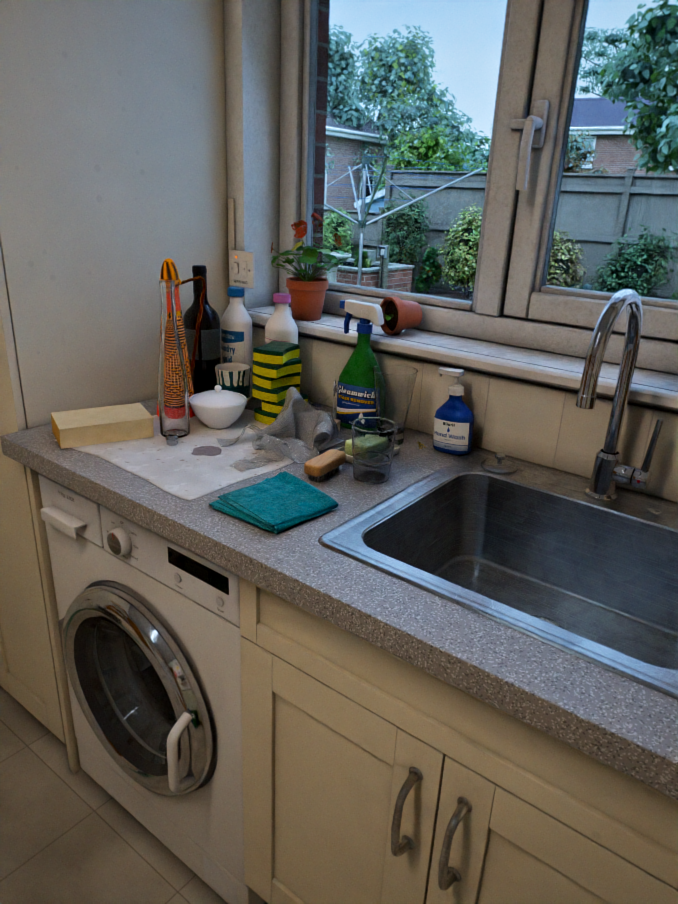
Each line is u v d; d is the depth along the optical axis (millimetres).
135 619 1184
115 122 1315
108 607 1218
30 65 1164
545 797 751
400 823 860
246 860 1220
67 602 1425
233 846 1262
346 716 930
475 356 1264
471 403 1322
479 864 846
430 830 886
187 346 1488
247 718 1089
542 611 1107
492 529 1229
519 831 789
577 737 655
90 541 1290
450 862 879
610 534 1095
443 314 1449
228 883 1318
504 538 1217
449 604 817
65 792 1594
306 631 946
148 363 1529
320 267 1515
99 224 1344
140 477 1133
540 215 1277
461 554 1260
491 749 792
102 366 1435
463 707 801
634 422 1136
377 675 880
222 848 1291
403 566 892
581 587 1145
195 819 1329
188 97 1431
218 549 943
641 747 615
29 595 1513
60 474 1177
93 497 1126
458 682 732
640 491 1162
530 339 1342
